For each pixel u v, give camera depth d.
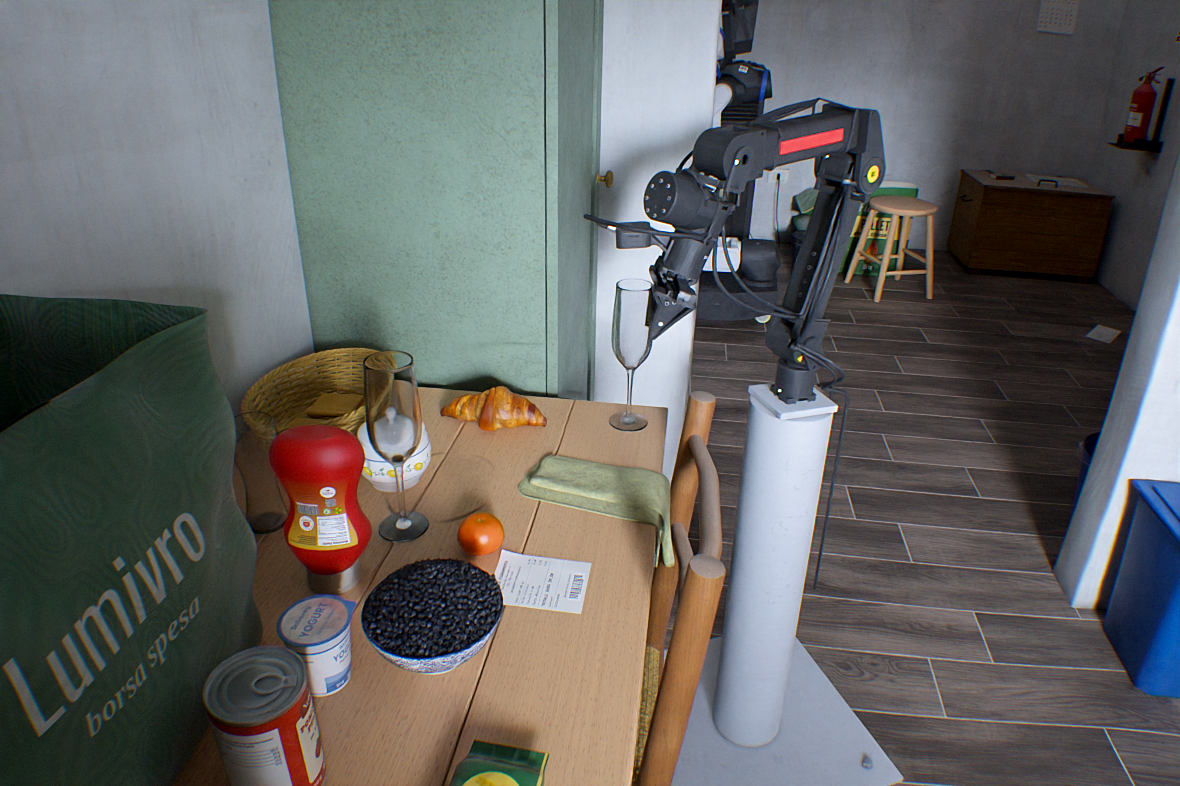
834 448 2.590
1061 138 4.334
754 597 1.382
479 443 1.100
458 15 1.064
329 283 1.264
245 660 0.596
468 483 1.009
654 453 1.082
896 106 4.418
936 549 2.115
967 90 4.319
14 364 0.664
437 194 1.174
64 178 0.752
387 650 0.675
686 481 1.056
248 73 1.064
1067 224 4.082
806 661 1.733
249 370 1.136
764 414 1.245
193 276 0.986
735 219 4.180
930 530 2.192
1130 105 3.649
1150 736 1.534
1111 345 3.425
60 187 0.748
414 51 1.092
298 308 1.259
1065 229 4.095
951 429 2.717
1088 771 1.462
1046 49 4.153
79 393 0.531
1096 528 1.818
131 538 0.523
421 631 0.677
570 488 0.987
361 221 1.211
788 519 1.300
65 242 0.764
